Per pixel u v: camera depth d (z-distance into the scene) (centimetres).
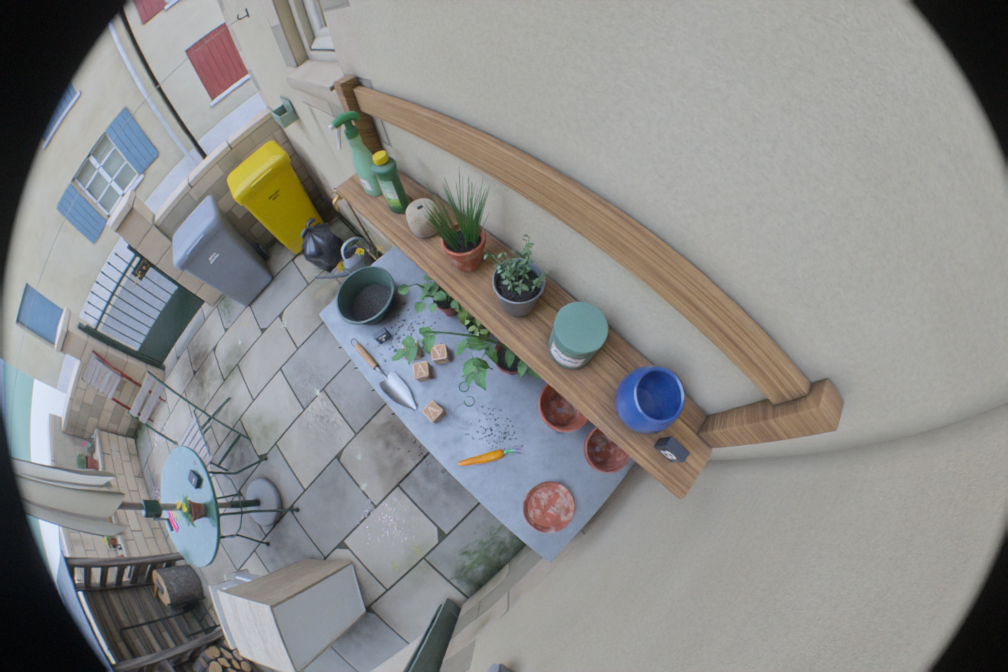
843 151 11.7
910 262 10.9
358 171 63.6
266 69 83.3
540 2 18.9
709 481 60.7
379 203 70.8
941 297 8.6
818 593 16.7
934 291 9.2
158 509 60.7
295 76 60.6
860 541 16.0
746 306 31.7
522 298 53.5
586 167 35.3
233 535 109.2
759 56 11.6
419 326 101.3
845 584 14.0
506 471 86.5
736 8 9.4
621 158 30.5
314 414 171.2
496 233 66.4
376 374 95.3
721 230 27.7
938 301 9.1
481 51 28.8
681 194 28.4
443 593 138.6
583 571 76.5
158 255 120.5
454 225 57.9
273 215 166.3
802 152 15.0
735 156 20.5
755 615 22.6
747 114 16.5
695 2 11.2
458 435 89.7
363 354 94.7
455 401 93.2
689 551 47.3
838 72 7.4
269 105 136.4
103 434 97.4
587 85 25.3
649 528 67.9
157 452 145.5
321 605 97.7
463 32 27.2
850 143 10.7
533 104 32.1
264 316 194.0
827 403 24.8
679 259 33.8
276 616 67.4
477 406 92.8
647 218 34.7
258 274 186.8
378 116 54.5
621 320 56.1
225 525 136.8
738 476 51.8
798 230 20.2
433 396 93.5
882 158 8.8
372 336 99.8
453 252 55.5
